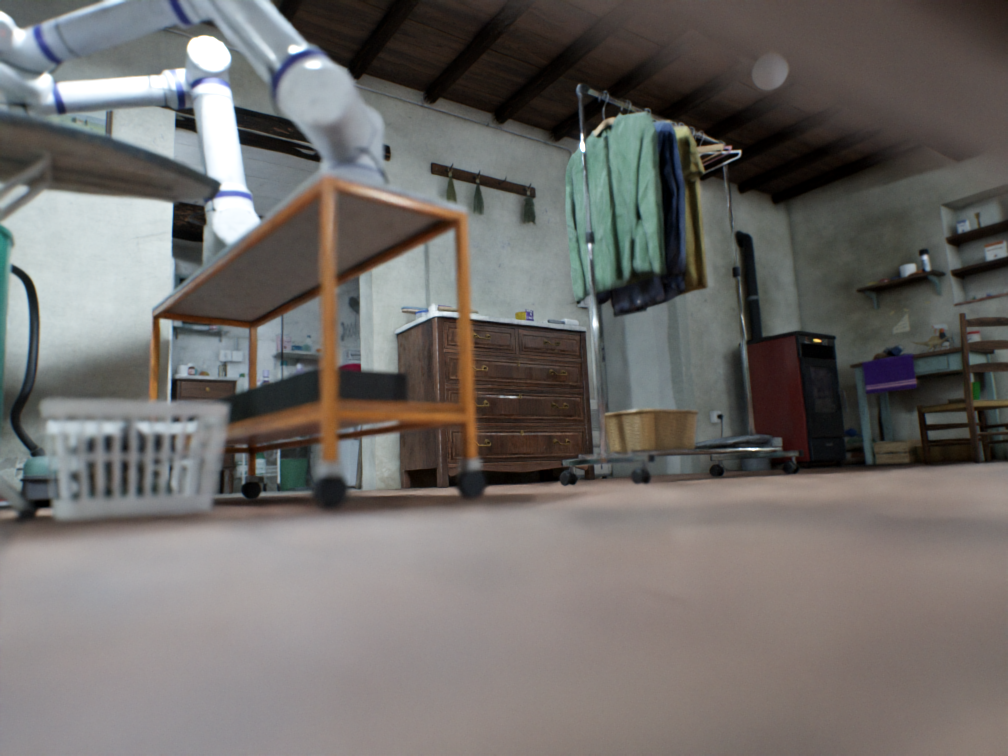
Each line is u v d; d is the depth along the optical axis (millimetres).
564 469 4186
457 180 4268
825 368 5096
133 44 3295
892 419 5359
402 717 148
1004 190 4907
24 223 2933
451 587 318
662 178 2583
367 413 1427
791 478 2105
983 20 209
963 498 780
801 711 144
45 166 1561
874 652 181
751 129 4875
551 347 3860
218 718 152
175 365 5149
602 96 2698
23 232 2926
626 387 5453
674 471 5066
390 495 2253
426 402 3515
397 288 3918
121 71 3247
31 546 683
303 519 980
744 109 4585
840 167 5565
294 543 592
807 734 137
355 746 133
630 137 2574
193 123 3466
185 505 1476
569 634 217
